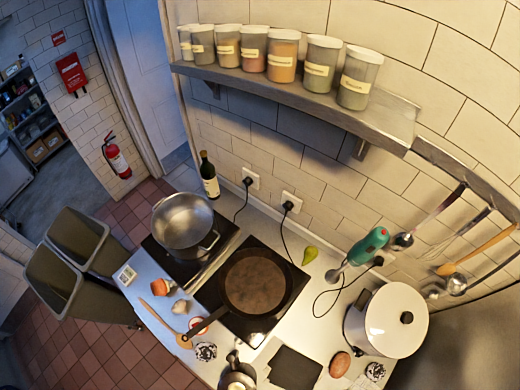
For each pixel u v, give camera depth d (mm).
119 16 906
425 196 409
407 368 516
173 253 696
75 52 889
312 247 811
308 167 620
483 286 385
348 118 322
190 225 834
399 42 250
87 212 1896
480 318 347
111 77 1194
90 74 1116
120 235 1755
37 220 1768
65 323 1143
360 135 328
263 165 758
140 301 689
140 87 1428
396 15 218
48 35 651
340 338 630
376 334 466
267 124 606
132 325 1164
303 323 674
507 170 223
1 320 736
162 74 1532
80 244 1074
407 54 255
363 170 495
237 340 590
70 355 975
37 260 734
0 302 755
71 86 1013
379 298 535
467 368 266
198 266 733
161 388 990
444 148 313
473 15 126
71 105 1116
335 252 806
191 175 2241
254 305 648
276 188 803
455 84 227
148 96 1544
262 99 550
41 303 1187
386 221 546
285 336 645
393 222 531
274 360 581
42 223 1751
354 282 766
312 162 595
